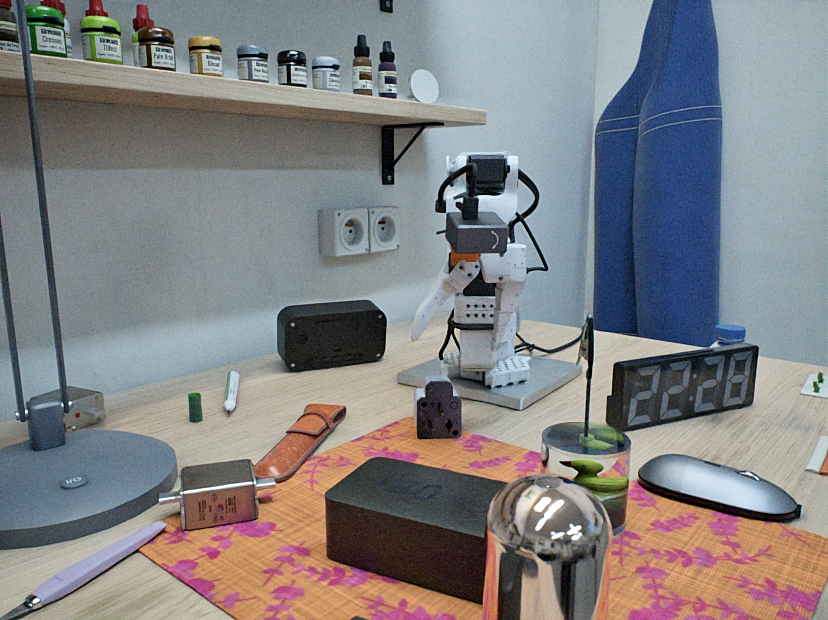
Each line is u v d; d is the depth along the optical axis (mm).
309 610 372
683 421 660
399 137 1074
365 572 407
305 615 367
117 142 734
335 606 375
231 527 460
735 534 449
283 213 918
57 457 521
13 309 676
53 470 499
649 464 521
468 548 372
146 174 763
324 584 395
